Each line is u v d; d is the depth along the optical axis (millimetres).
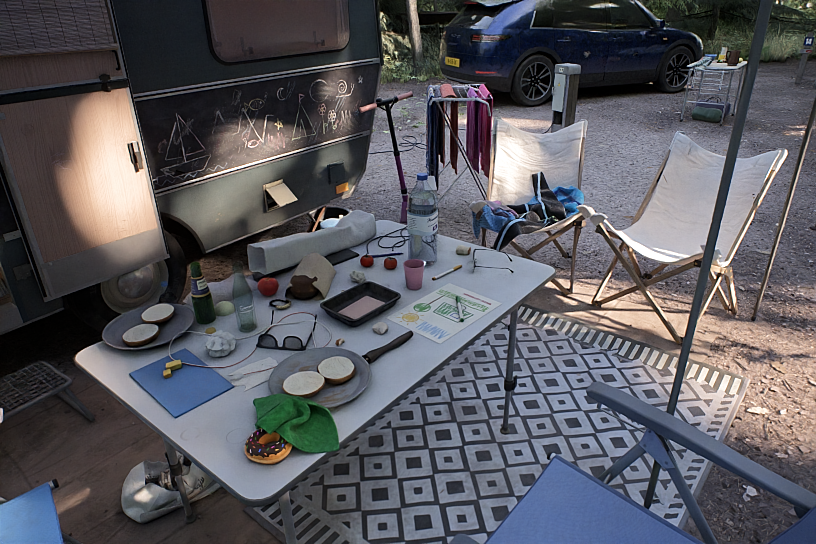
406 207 3968
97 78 2274
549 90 8391
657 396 2373
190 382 1395
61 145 2243
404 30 12373
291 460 1163
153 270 2876
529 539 1279
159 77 2561
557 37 8083
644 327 2866
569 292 3174
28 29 2026
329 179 3608
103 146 2367
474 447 2131
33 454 2139
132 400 1345
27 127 2134
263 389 1376
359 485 1977
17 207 2213
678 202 2989
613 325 2894
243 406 1319
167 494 1874
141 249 2624
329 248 2045
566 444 2132
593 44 8341
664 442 1317
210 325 1649
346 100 3551
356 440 2177
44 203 2255
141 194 2552
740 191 2767
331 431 1228
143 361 1490
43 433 2246
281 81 3113
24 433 2247
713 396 2368
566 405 2335
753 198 2704
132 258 2603
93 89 2271
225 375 1429
